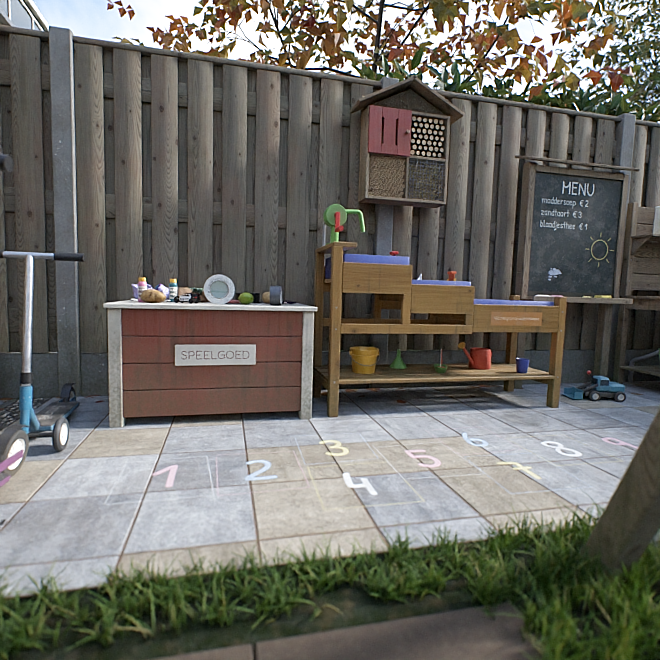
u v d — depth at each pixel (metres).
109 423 1.797
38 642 0.705
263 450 1.595
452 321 2.576
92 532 1.036
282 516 1.135
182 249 2.393
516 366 2.373
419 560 0.970
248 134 2.419
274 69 2.384
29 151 2.154
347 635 0.745
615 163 2.979
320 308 2.357
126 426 1.823
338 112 2.493
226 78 2.336
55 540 1.000
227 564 0.871
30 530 1.037
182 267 2.401
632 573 0.931
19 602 0.809
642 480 0.821
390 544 0.984
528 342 2.931
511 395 2.585
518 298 2.640
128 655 0.700
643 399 2.575
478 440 1.766
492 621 0.786
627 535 0.851
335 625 0.774
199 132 2.329
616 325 3.058
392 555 0.947
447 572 0.931
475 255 2.779
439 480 1.381
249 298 1.987
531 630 0.743
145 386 1.827
